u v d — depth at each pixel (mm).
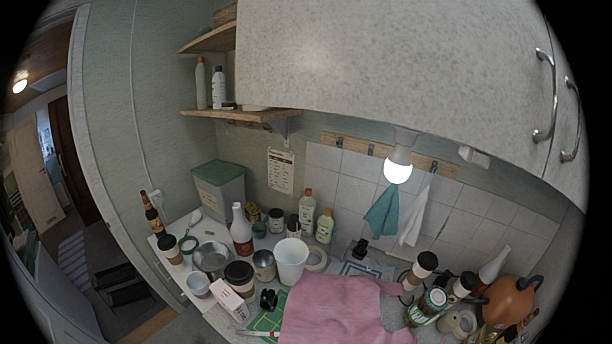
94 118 415
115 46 375
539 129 71
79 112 337
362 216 678
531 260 209
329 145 643
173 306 937
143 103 602
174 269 591
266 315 442
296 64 258
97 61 333
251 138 869
